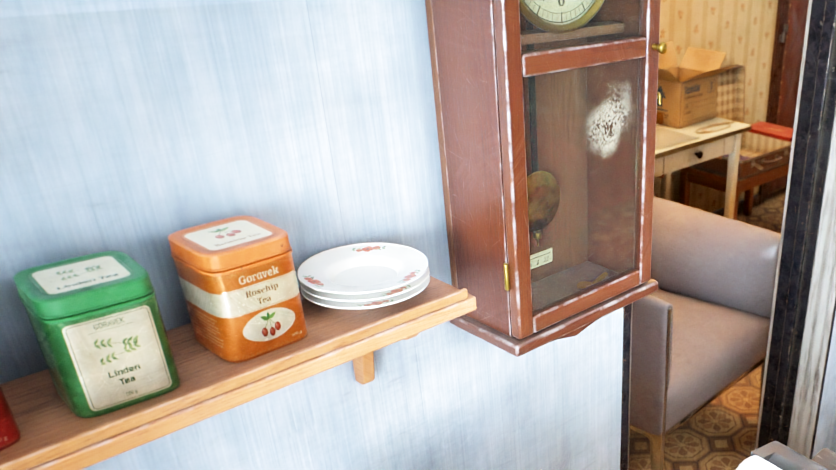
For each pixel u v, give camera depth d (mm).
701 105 3754
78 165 740
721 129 3688
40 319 661
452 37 943
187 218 829
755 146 4497
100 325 685
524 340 1082
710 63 3817
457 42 940
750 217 4891
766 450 864
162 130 784
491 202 1008
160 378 738
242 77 824
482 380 1245
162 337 729
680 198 4358
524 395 1334
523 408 1343
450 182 1046
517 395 1320
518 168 970
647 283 1257
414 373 1135
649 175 1170
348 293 860
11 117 690
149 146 780
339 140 929
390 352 1089
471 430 1264
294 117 879
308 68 873
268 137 865
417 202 1041
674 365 2412
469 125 981
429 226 1068
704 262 2714
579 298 1142
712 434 2912
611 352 1482
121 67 740
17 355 754
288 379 796
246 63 822
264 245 777
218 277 755
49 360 701
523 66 925
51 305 656
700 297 2785
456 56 950
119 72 740
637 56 1065
